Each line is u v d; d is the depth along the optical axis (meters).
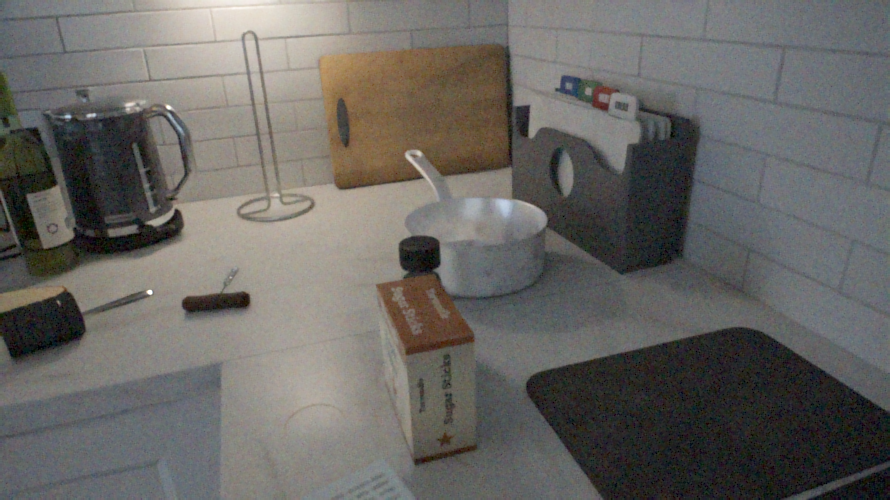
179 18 1.075
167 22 1.071
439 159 1.291
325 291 0.811
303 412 0.573
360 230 1.020
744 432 0.517
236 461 0.514
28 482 0.657
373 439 0.535
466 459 0.507
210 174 1.196
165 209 1.020
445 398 0.484
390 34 1.210
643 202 0.790
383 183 1.274
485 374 0.620
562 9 1.063
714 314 0.716
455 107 1.275
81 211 0.954
